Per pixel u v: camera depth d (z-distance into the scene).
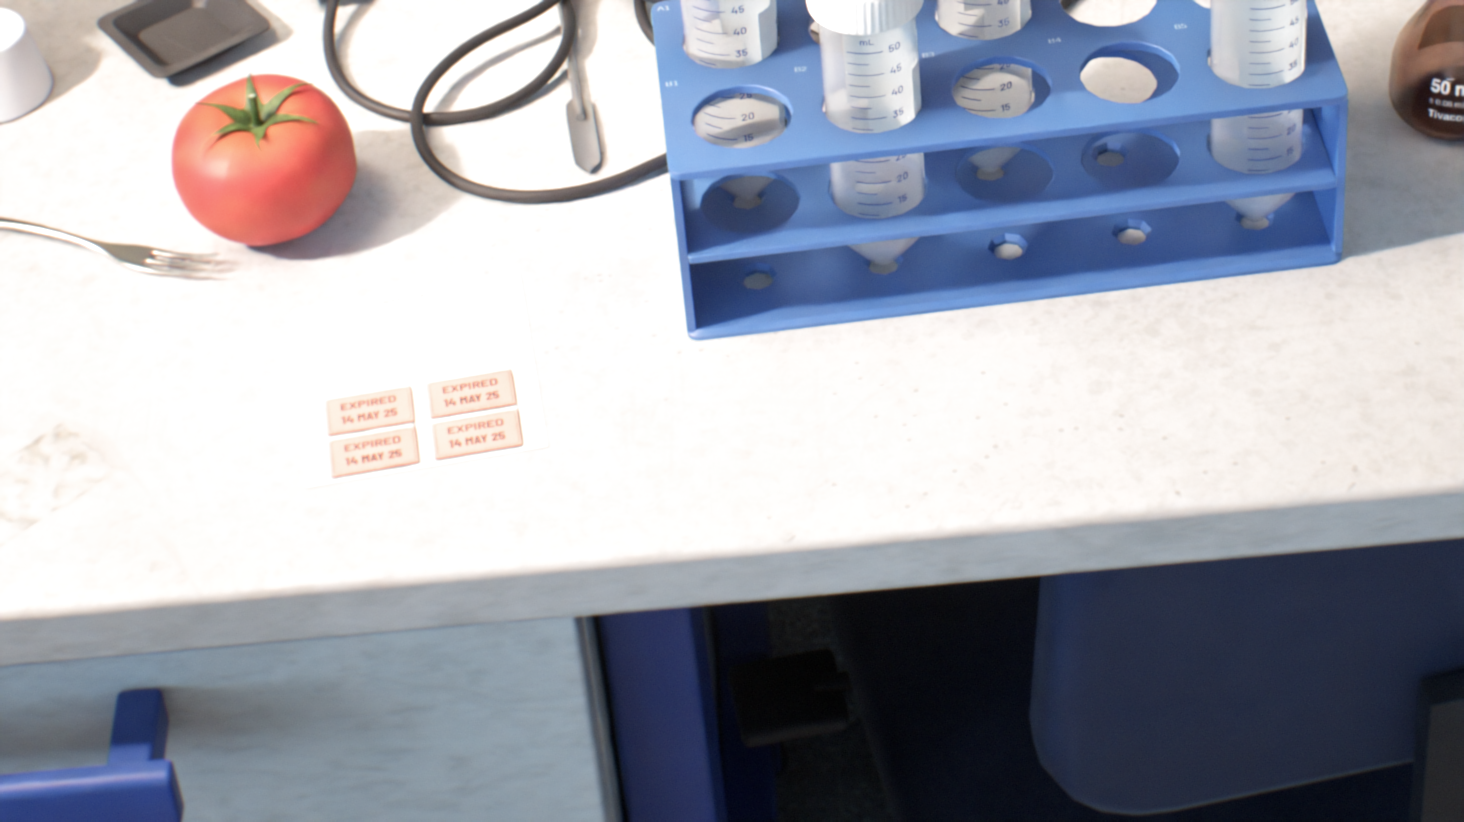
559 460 1.031
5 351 1.078
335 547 1.005
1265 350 1.060
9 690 1.050
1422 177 1.125
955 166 1.083
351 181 1.108
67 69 1.195
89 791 1.021
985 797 1.433
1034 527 1.006
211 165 1.086
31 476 1.033
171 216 1.129
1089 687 1.215
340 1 1.222
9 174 1.149
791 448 1.032
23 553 1.007
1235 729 1.254
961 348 1.065
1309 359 1.056
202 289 1.099
